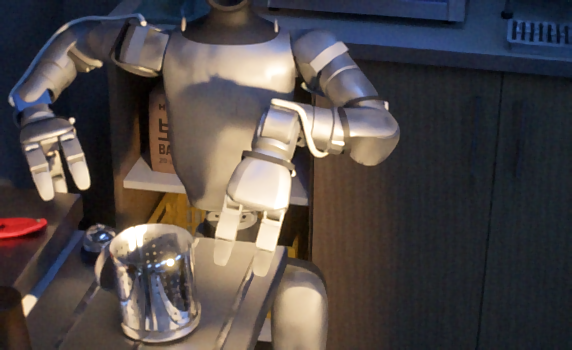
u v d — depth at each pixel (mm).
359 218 2762
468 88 2580
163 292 1609
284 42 1908
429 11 2623
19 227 1798
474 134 2572
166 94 1930
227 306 1732
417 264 2783
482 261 2747
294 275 2081
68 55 2075
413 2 2622
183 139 1949
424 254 2768
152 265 1589
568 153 2597
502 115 2591
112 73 2752
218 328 1681
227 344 1645
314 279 2081
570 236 2679
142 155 3007
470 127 2617
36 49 3104
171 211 3240
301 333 2070
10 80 2957
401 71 2594
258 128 1721
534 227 2687
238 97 1900
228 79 1893
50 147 1905
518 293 2764
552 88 2543
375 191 2725
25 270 1714
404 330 2864
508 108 2581
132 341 1648
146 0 2777
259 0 2688
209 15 1916
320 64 1884
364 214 2755
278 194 1684
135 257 1700
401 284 2813
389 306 2844
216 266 1833
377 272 2812
